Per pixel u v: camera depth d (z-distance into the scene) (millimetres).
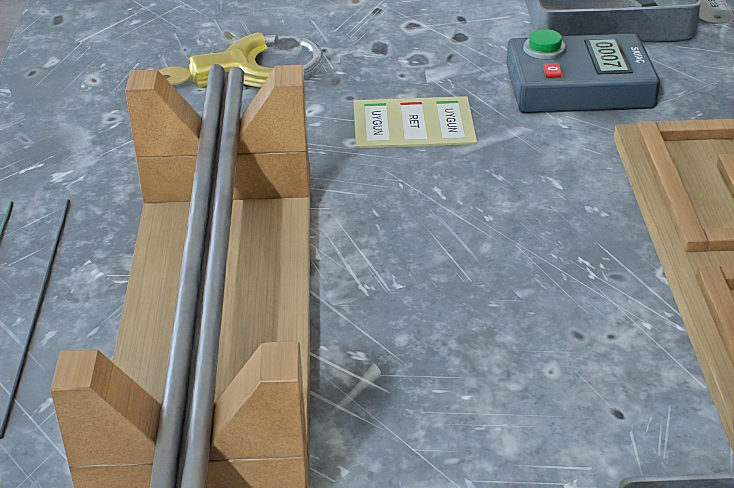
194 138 690
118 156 781
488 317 646
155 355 608
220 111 718
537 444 571
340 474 558
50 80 864
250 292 647
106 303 661
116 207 735
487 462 562
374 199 737
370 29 920
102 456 502
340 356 623
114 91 849
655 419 583
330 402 596
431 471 558
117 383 496
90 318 651
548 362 616
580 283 668
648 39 890
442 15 937
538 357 620
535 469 558
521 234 705
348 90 845
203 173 650
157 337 619
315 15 940
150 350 611
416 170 762
